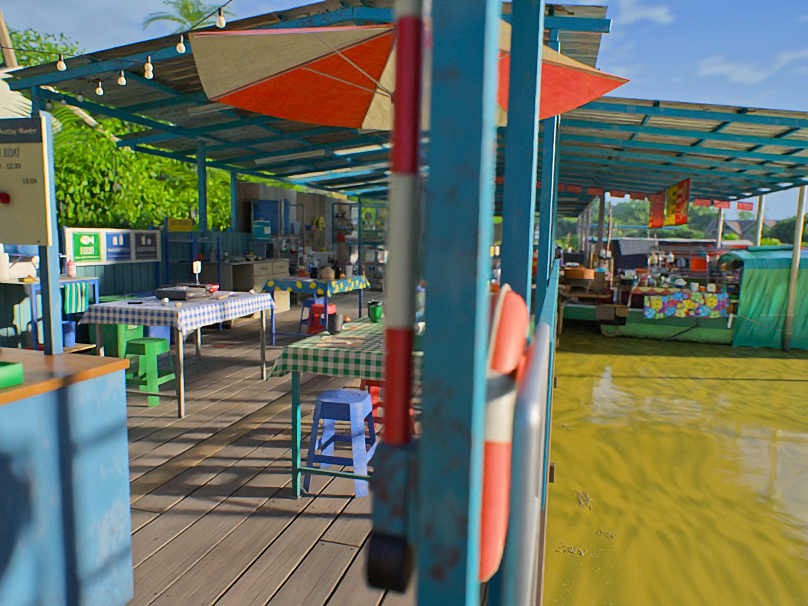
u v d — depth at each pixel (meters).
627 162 10.092
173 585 2.052
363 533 2.437
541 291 4.187
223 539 2.376
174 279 7.146
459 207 0.657
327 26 4.781
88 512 1.761
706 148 7.856
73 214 12.641
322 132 8.131
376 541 0.724
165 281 6.984
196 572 2.134
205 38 2.283
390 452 0.721
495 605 1.681
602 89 2.861
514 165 1.529
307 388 4.706
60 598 1.675
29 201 1.833
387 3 4.317
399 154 0.706
